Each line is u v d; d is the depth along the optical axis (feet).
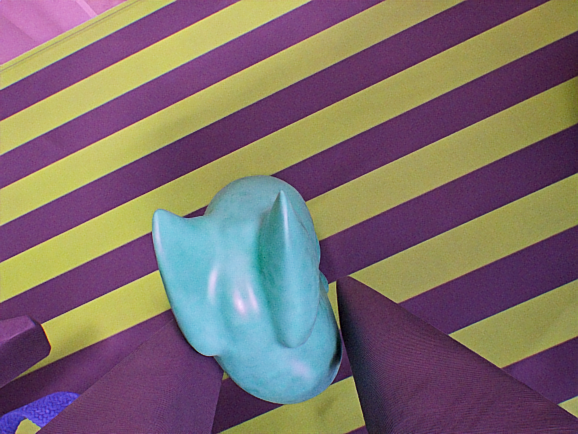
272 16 0.724
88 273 0.683
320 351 0.230
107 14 0.784
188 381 0.212
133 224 0.688
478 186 0.609
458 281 0.588
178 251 0.187
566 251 0.573
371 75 0.672
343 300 0.275
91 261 0.687
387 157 0.640
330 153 0.657
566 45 0.630
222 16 0.741
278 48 0.710
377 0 0.697
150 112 0.726
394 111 0.653
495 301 0.575
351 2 0.705
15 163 0.750
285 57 0.704
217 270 0.201
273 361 0.212
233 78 0.712
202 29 0.743
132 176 0.706
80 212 0.709
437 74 0.654
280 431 0.586
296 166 0.662
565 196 0.587
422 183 0.624
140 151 0.713
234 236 0.208
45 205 0.723
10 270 0.708
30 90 0.778
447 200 0.613
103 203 0.705
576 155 0.596
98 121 0.739
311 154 0.662
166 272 0.184
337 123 0.665
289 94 0.689
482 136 0.623
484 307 0.575
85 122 0.744
